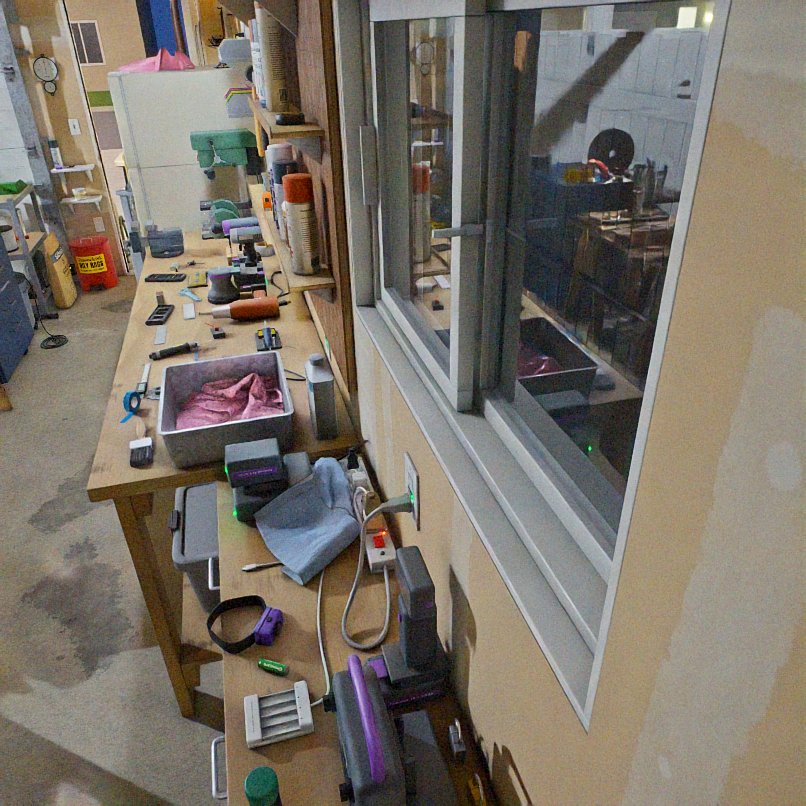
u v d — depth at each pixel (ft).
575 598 2.101
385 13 3.266
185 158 11.710
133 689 6.703
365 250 4.320
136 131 11.301
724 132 0.977
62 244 17.243
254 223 8.732
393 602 3.811
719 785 1.235
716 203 1.016
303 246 4.794
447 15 2.450
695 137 1.041
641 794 1.543
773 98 0.881
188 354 6.805
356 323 4.578
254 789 2.344
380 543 4.083
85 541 8.687
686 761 1.334
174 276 8.825
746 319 0.992
